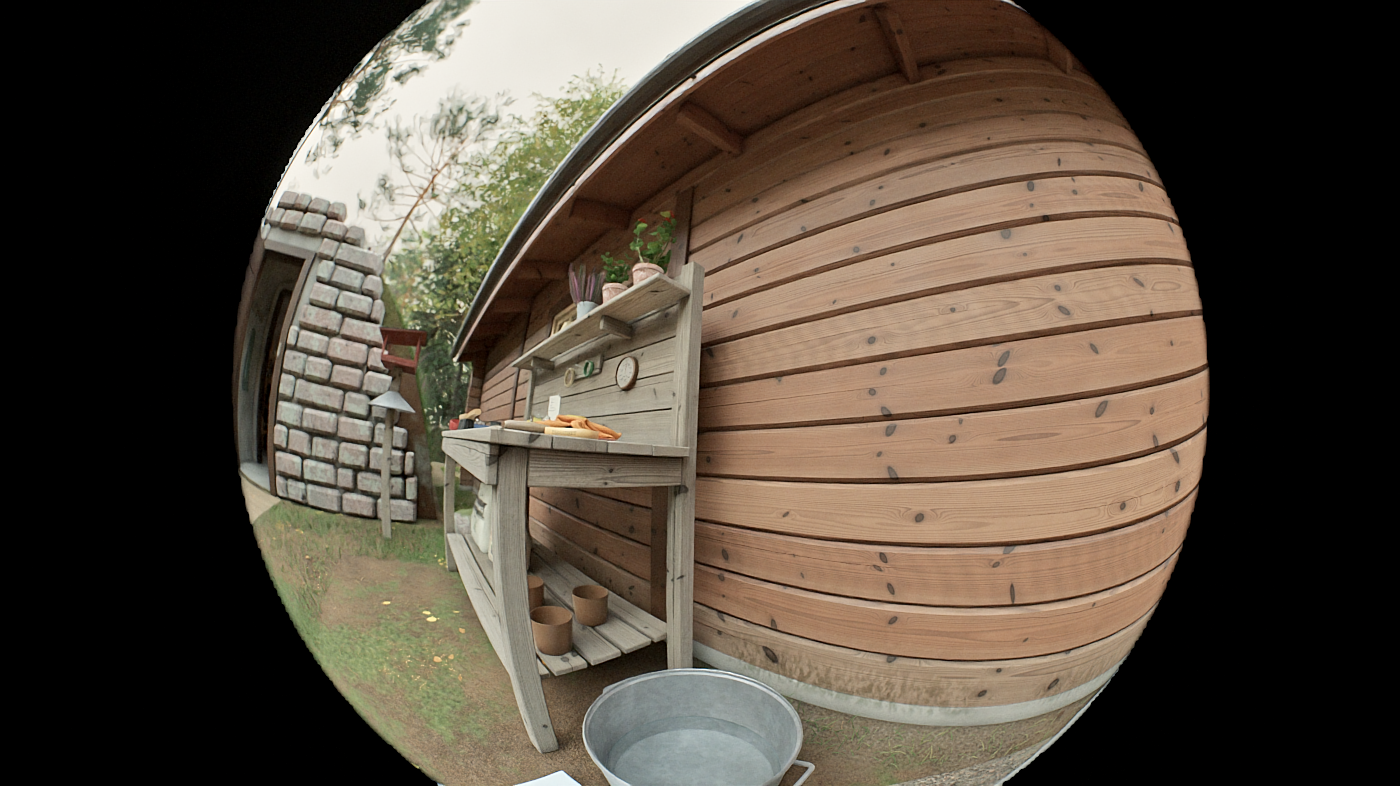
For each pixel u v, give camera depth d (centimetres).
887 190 84.1
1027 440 52.5
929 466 67.0
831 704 63.2
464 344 376.1
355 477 146.1
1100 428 39.5
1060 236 48.3
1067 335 48.2
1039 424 51.0
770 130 123.7
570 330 127.8
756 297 110.8
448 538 124.8
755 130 131.1
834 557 76.9
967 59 59.6
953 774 18.6
